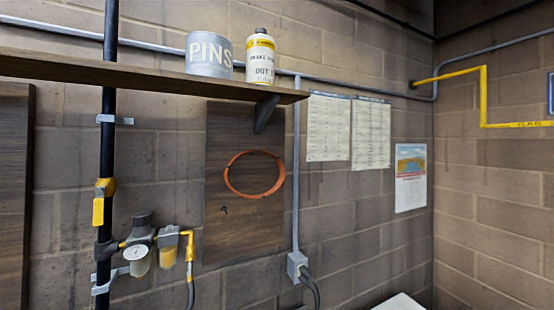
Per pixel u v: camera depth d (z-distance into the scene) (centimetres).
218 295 58.6
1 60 28.6
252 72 47.9
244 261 62.3
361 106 86.5
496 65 90.8
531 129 81.0
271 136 64.6
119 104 48.2
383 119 93.3
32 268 41.5
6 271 38.5
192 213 55.5
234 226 58.9
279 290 67.9
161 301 52.0
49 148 42.7
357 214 85.3
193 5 56.0
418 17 107.5
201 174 56.7
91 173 45.8
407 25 93.4
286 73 67.4
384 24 94.4
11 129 38.9
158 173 52.0
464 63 101.6
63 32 42.5
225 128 57.8
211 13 58.2
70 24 44.3
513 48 86.1
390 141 95.9
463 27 102.4
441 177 109.9
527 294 81.0
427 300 110.0
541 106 79.0
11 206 38.8
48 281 42.5
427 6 111.8
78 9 45.1
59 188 43.5
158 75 34.9
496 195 89.9
